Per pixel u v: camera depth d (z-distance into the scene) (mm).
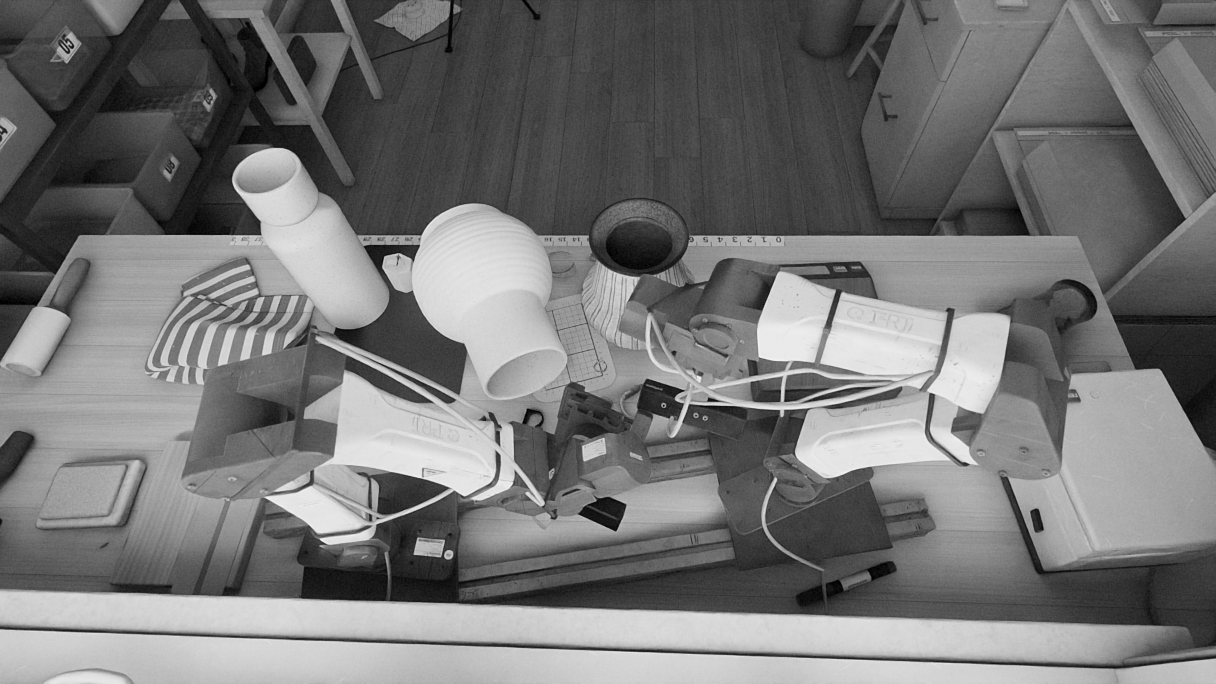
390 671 628
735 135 2506
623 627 649
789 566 836
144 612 675
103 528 899
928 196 2166
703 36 2837
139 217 1595
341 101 2708
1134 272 1269
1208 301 1333
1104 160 1565
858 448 644
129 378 1024
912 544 844
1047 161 1594
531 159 2483
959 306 1031
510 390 930
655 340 633
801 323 521
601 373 991
